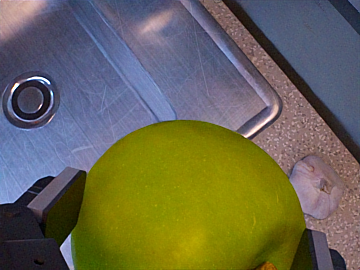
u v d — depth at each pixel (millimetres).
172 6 581
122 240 162
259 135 547
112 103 743
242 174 168
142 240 159
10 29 779
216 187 163
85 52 762
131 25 580
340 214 525
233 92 556
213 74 562
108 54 755
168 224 158
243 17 604
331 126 584
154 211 161
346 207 526
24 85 758
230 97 555
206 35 571
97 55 760
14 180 731
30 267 111
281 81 557
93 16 643
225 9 579
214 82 560
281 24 513
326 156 538
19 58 768
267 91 552
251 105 552
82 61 760
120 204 168
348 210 525
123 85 748
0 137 745
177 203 160
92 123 739
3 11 786
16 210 139
